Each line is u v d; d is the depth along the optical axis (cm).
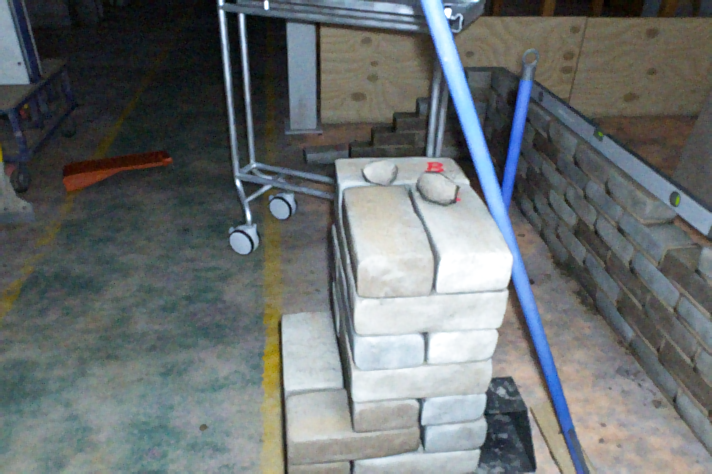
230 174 275.2
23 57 250.7
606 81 345.0
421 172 95.5
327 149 287.7
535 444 144.0
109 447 140.3
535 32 323.8
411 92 332.9
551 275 208.4
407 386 85.5
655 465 139.6
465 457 95.5
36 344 170.9
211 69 432.3
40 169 274.9
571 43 329.8
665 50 339.6
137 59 452.0
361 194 88.1
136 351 169.3
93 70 422.5
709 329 140.7
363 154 289.1
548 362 100.9
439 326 80.1
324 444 89.2
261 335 176.7
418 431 91.1
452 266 74.8
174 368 163.7
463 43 321.9
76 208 242.8
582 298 196.9
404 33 314.9
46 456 137.6
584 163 195.1
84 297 190.8
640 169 170.8
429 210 84.2
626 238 173.2
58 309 185.1
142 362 165.5
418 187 87.4
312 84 312.5
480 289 77.4
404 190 89.7
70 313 183.6
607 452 142.5
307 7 181.9
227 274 204.1
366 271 73.6
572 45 330.5
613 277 181.2
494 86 272.8
